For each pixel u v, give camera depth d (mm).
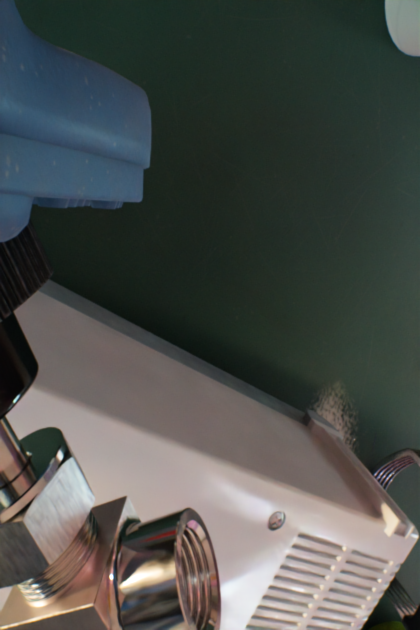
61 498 59
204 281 329
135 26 261
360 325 395
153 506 205
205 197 309
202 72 282
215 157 302
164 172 294
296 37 294
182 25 269
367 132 335
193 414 236
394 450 468
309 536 254
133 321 321
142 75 271
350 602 291
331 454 326
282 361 378
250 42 285
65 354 204
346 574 275
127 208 294
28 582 60
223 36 279
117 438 187
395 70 326
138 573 60
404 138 348
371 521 266
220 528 225
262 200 324
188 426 220
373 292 387
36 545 55
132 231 300
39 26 245
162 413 214
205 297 334
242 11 278
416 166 360
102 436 184
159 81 275
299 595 266
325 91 313
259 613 258
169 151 291
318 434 347
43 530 56
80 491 62
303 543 251
